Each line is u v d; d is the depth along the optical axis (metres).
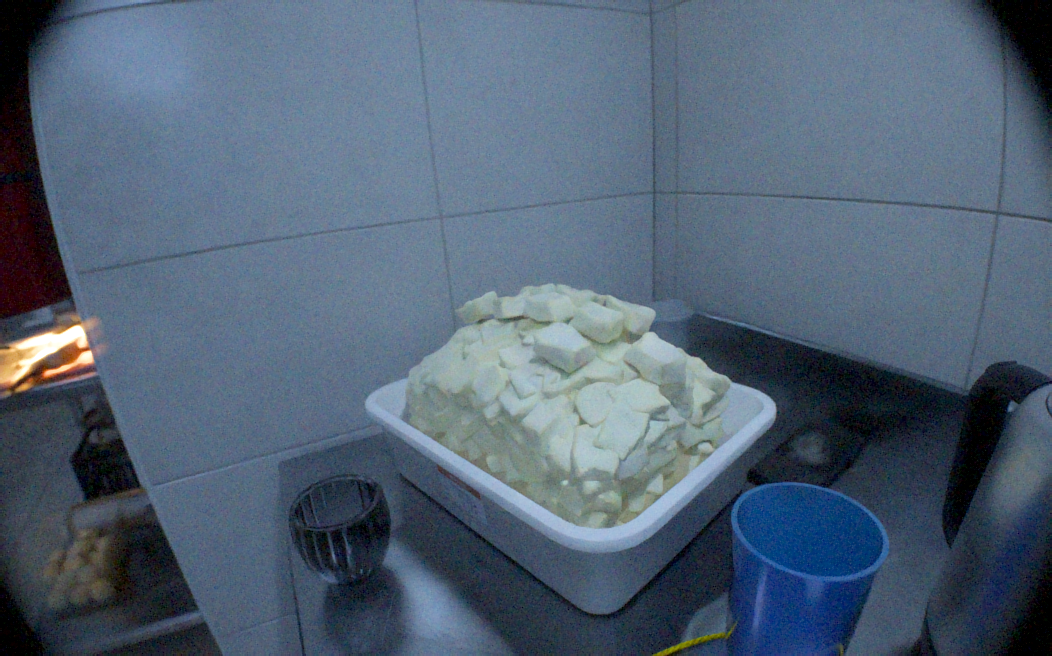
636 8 0.742
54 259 0.566
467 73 0.657
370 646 0.376
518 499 0.382
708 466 0.402
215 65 0.523
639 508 0.418
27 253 0.530
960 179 0.446
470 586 0.430
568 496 0.398
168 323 0.573
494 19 0.652
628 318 0.470
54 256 0.566
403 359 0.724
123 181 0.512
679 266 0.838
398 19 0.598
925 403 0.509
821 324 0.630
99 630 1.137
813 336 0.644
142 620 1.182
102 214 0.510
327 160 0.608
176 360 0.587
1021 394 0.260
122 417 0.572
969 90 0.414
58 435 2.648
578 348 0.417
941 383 0.494
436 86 0.643
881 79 0.489
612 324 0.439
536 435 0.400
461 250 0.721
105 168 0.500
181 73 0.509
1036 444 0.205
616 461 0.377
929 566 0.390
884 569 0.396
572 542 0.341
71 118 0.469
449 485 0.490
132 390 0.571
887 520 0.451
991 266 0.439
